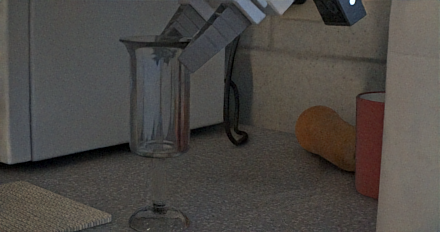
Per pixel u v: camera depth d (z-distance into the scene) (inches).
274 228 24.91
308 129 34.46
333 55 38.34
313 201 28.04
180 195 28.48
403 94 16.65
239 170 32.39
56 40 30.81
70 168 31.95
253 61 41.82
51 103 31.07
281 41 40.39
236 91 39.81
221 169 32.49
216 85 39.18
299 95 40.06
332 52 38.36
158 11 35.20
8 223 23.90
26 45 29.70
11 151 29.81
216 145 37.09
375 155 27.86
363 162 28.37
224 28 22.75
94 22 32.28
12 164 32.26
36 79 30.29
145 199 27.84
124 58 33.95
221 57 39.19
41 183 29.46
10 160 29.84
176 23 25.46
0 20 28.98
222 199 28.10
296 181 30.80
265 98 41.59
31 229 23.45
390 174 17.30
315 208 27.17
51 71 30.84
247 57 42.06
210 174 31.63
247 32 41.83
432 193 16.32
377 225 18.22
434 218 16.37
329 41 38.39
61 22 30.88
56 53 30.91
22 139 30.17
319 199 28.30
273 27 40.62
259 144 37.51
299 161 34.19
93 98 32.84
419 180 16.49
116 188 29.16
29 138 30.46
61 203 26.35
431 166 16.25
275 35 40.60
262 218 25.95
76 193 28.29
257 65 41.67
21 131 30.08
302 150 36.39
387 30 36.09
